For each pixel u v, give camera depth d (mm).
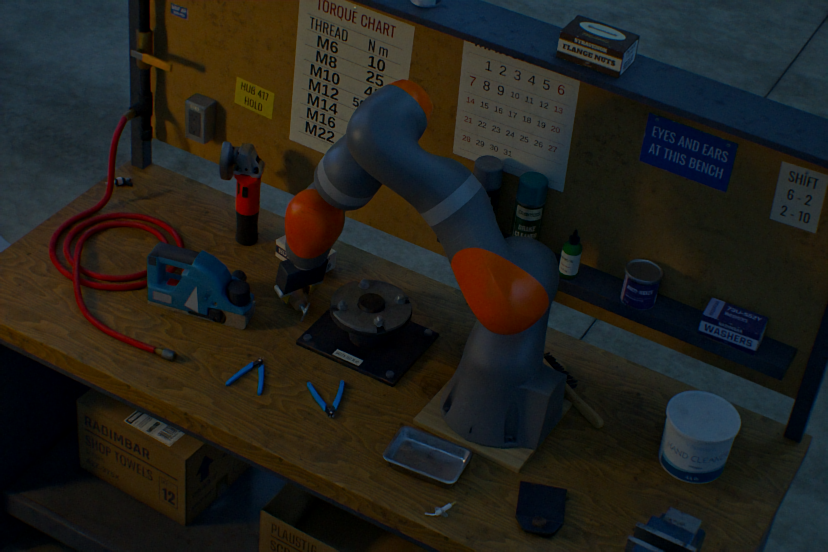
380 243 5337
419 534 3129
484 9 3256
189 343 3490
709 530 3172
